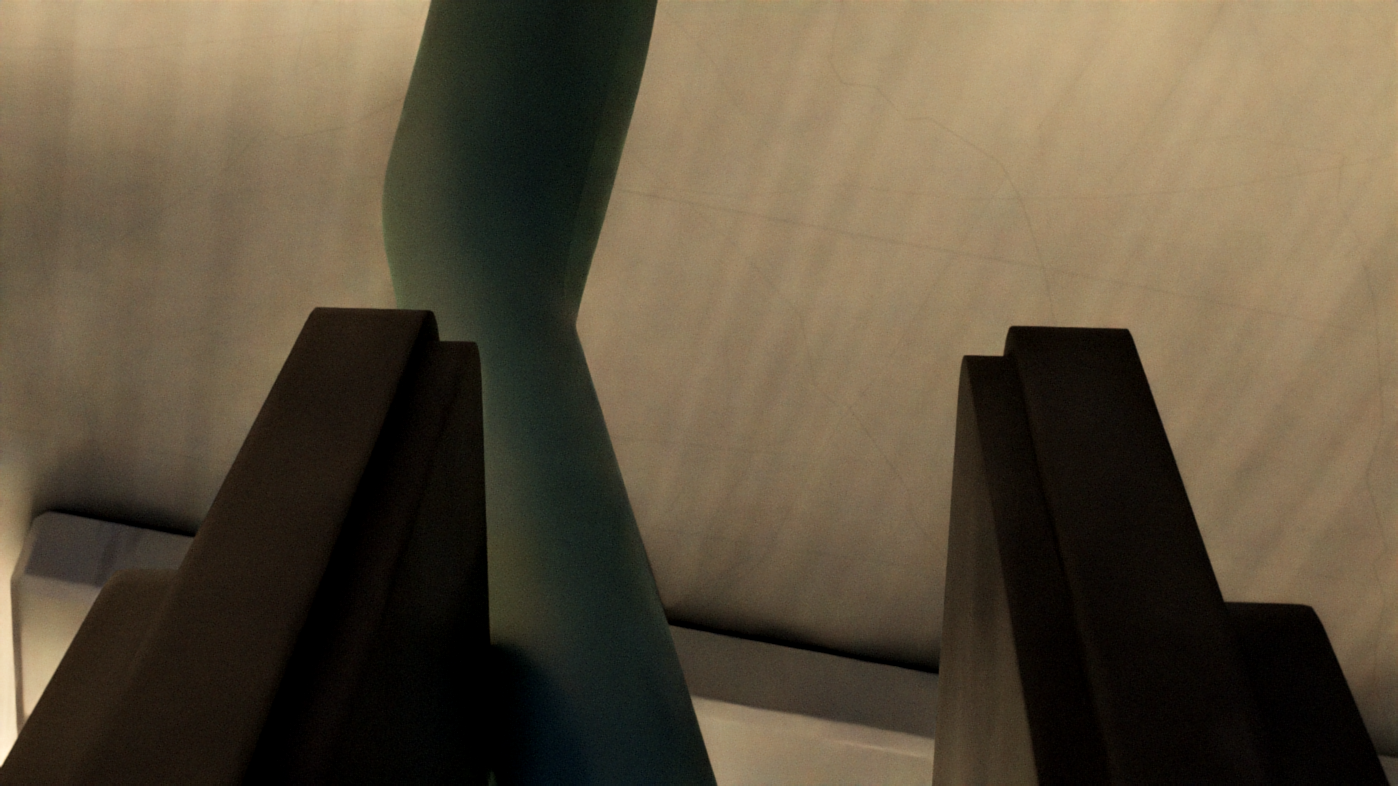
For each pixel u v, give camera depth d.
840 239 0.215
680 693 0.103
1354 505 0.235
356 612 0.076
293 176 0.215
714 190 0.212
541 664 0.102
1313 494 0.234
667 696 0.102
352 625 0.075
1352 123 0.202
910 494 0.239
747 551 0.247
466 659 0.097
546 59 0.145
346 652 0.073
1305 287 0.215
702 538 0.246
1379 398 0.224
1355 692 0.255
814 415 0.232
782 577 0.249
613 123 0.147
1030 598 0.077
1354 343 0.219
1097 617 0.073
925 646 0.255
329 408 0.087
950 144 0.207
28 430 0.242
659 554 0.248
